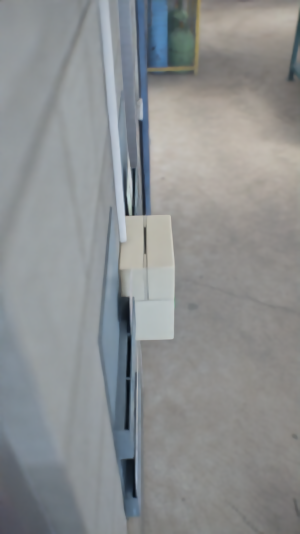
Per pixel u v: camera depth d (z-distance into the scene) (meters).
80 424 0.416
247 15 7.305
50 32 0.336
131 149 2.399
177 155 3.982
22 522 0.334
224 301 2.664
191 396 2.205
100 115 0.660
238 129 4.311
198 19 5.017
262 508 1.817
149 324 0.999
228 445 2.015
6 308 0.223
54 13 0.352
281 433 2.048
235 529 1.764
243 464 1.950
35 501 0.369
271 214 3.283
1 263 0.213
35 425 0.297
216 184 3.609
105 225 0.685
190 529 1.770
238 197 3.461
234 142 4.120
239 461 1.961
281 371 2.291
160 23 5.138
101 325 0.573
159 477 1.923
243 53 5.933
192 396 2.205
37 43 0.295
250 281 2.780
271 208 3.339
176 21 5.946
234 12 7.472
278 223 3.201
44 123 0.308
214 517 1.799
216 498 1.852
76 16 0.462
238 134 4.234
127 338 0.847
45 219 0.303
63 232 0.363
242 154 3.951
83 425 0.433
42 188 0.297
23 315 0.246
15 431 0.303
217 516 1.801
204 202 3.429
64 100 0.383
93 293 0.530
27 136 0.265
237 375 2.283
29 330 0.257
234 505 1.829
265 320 2.544
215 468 1.942
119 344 0.823
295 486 1.875
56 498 0.375
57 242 0.339
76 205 0.429
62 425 0.338
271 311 2.592
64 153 0.377
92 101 0.572
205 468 1.944
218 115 4.558
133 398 0.789
